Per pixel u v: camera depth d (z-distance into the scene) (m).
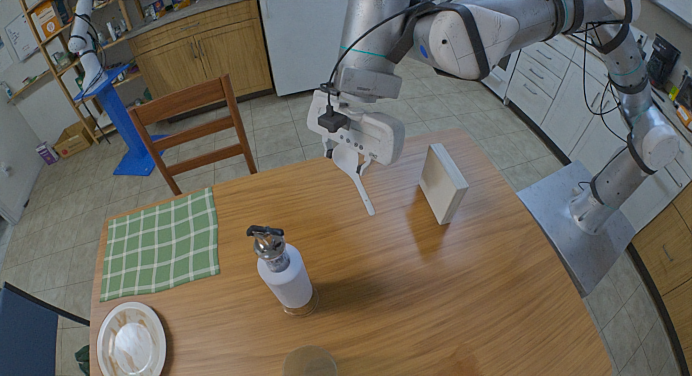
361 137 0.474
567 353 0.364
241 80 1.978
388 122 0.435
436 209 0.566
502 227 0.554
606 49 0.338
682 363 0.562
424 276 0.499
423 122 1.940
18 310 0.382
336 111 0.487
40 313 0.463
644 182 0.962
